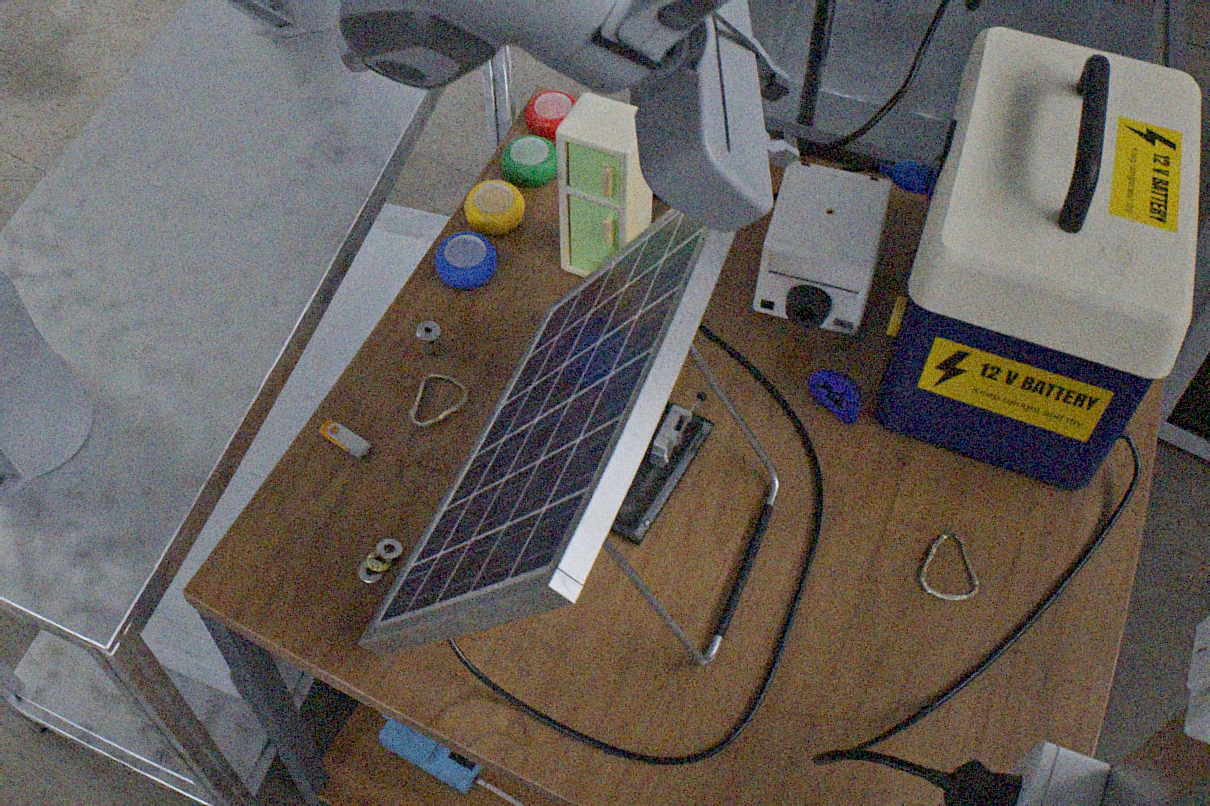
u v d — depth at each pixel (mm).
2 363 1110
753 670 839
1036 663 755
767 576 895
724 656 856
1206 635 355
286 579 1028
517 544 772
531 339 1140
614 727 841
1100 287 729
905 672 793
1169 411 1481
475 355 1160
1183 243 728
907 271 1075
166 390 1245
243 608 1017
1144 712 1248
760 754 786
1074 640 756
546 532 737
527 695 884
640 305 882
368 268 2001
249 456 1775
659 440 972
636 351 818
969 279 792
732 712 819
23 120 2994
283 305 1293
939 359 862
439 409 1124
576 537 684
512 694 888
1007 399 836
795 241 1027
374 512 1057
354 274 1999
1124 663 1310
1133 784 434
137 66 1702
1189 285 706
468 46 647
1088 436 797
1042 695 735
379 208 1430
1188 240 728
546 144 1317
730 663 850
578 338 988
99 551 1113
